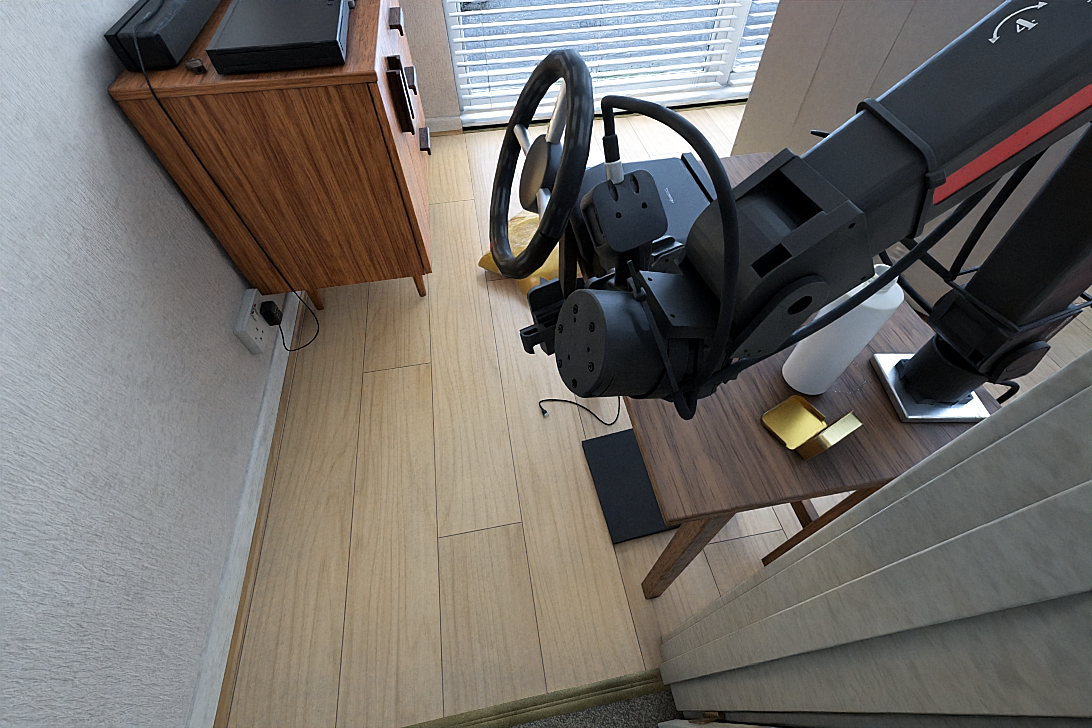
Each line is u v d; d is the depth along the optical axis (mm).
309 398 1263
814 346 473
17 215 642
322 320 1434
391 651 909
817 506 1073
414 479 1120
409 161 1154
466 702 860
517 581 982
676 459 476
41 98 708
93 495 686
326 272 1196
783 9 1234
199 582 870
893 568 271
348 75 858
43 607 597
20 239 640
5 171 636
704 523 573
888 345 563
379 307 1466
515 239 1527
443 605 956
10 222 631
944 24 1035
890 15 1090
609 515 1051
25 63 692
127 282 810
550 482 1113
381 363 1332
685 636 727
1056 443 191
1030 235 339
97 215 771
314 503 1088
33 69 703
